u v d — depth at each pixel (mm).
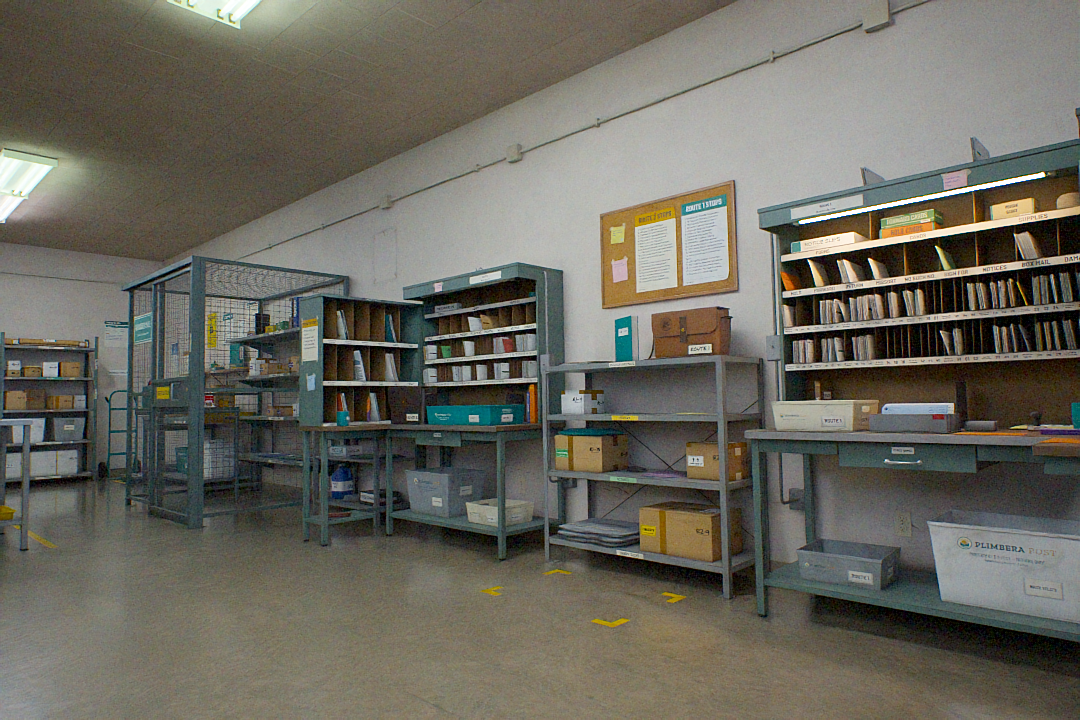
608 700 2093
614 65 4221
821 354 3147
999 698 2057
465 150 5199
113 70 4277
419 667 2382
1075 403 2361
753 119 3569
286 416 6374
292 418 6112
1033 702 2026
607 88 4255
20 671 2412
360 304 4912
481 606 3079
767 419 3469
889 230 2917
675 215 3867
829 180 3287
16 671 2413
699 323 3441
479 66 4311
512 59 4231
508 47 4087
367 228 6122
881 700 2058
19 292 8678
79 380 8863
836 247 3015
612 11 3728
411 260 5642
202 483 5254
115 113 4900
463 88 4609
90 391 9179
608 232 4198
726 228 3642
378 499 5151
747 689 2153
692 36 3840
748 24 3605
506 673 2315
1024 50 2760
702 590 3269
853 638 2587
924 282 2890
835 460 3229
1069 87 2656
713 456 3310
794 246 3147
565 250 4459
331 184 6566
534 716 1995
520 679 2263
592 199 4313
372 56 4163
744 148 3600
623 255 4113
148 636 2757
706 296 3731
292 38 3942
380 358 4942
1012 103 2783
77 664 2469
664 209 3918
